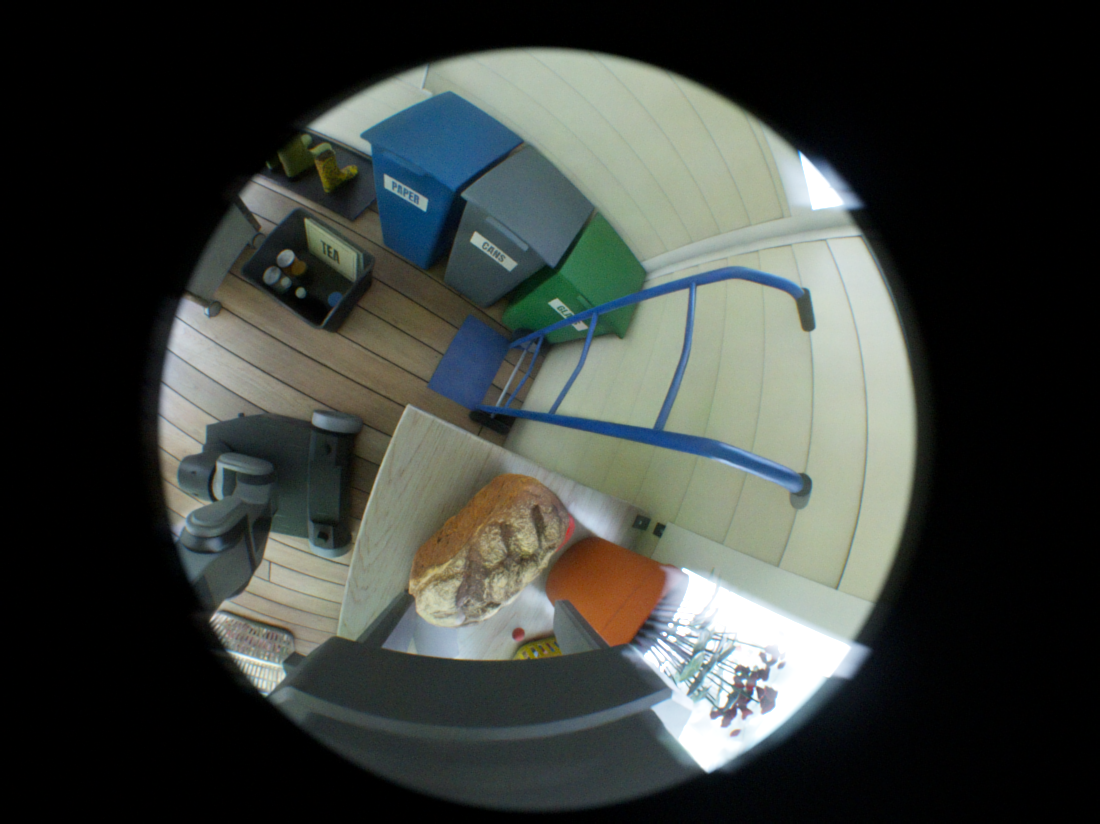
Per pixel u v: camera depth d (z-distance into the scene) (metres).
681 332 0.604
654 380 0.623
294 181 0.361
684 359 0.332
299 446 0.566
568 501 0.318
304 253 0.527
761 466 0.193
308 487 0.582
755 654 1.586
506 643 0.302
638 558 0.279
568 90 0.247
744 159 0.236
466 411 1.065
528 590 0.306
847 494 0.175
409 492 0.203
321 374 0.691
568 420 0.468
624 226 0.678
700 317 0.558
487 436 1.141
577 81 0.213
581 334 0.872
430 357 0.936
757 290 0.419
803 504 0.186
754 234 0.417
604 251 0.649
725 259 0.532
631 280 0.739
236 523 0.218
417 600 0.142
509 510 0.170
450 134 0.312
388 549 0.195
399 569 0.202
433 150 0.311
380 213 0.514
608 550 0.307
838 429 0.214
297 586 0.653
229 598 0.155
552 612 0.348
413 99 0.277
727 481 0.371
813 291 0.279
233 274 0.354
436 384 0.964
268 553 0.577
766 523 0.279
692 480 0.431
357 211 0.596
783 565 0.224
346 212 0.570
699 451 0.242
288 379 0.612
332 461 0.611
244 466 0.366
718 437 0.419
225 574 0.155
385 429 0.875
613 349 0.830
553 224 0.533
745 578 0.265
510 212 0.461
